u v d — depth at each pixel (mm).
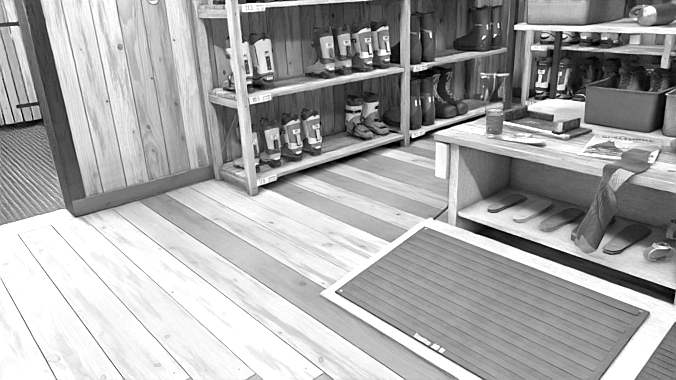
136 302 1836
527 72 4173
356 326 1653
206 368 1498
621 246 1734
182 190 2864
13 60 4178
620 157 1629
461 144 1940
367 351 1538
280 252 2139
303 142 3108
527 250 2069
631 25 1915
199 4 2657
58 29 2335
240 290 1880
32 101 4333
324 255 2099
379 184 2824
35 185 3053
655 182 1469
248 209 2576
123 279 1990
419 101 3485
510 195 2196
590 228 1647
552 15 2065
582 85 4066
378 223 2362
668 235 1760
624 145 1742
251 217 2483
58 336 1671
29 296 1905
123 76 2566
